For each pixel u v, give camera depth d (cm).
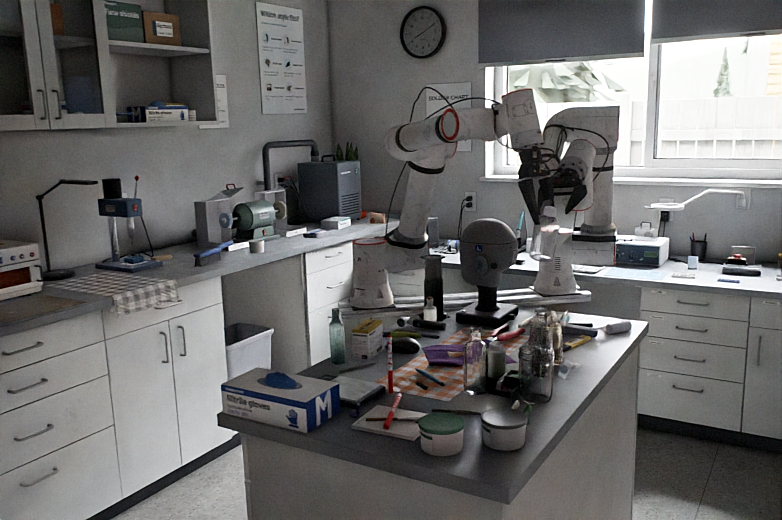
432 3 418.8
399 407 162.7
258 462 160.9
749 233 354.0
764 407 308.7
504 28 396.1
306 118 447.4
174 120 322.2
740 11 335.8
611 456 202.7
